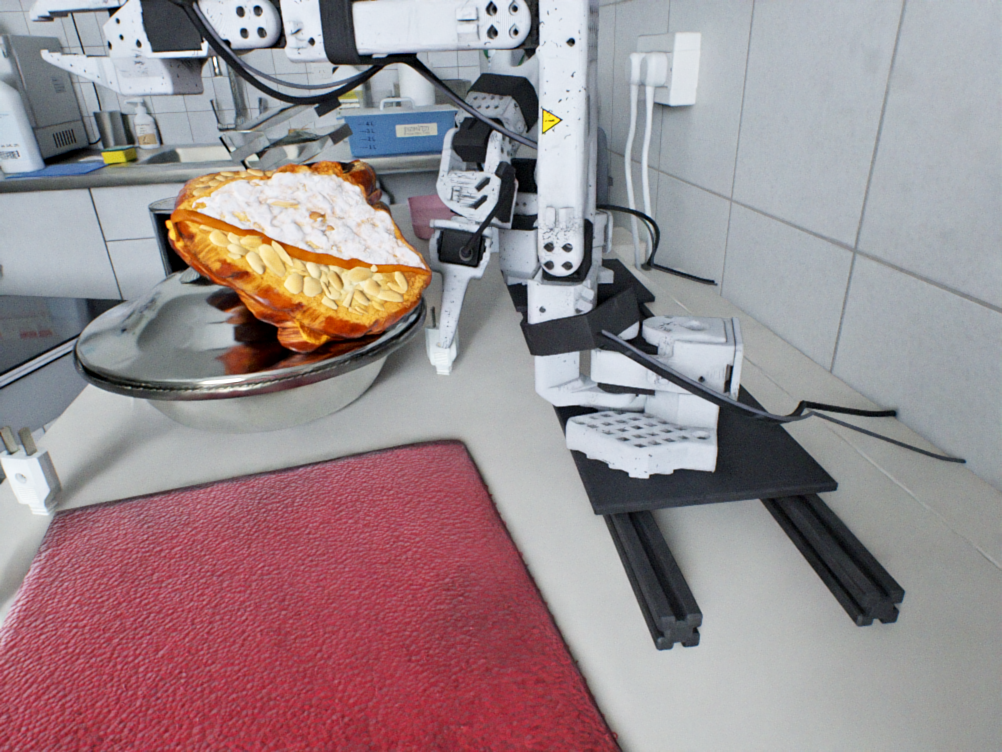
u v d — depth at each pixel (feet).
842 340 1.753
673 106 2.622
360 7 1.099
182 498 1.323
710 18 2.262
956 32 1.311
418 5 1.062
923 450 1.385
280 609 1.055
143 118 6.980
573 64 1.060
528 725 0.858
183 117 7.241
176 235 1.271
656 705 0.913
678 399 1.275
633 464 1.236
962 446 1.402
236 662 0.965
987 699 0.903
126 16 1.209
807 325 1.898
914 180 1.455
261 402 1.479
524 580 1.107
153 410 1.741
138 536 1.222
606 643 1.010
